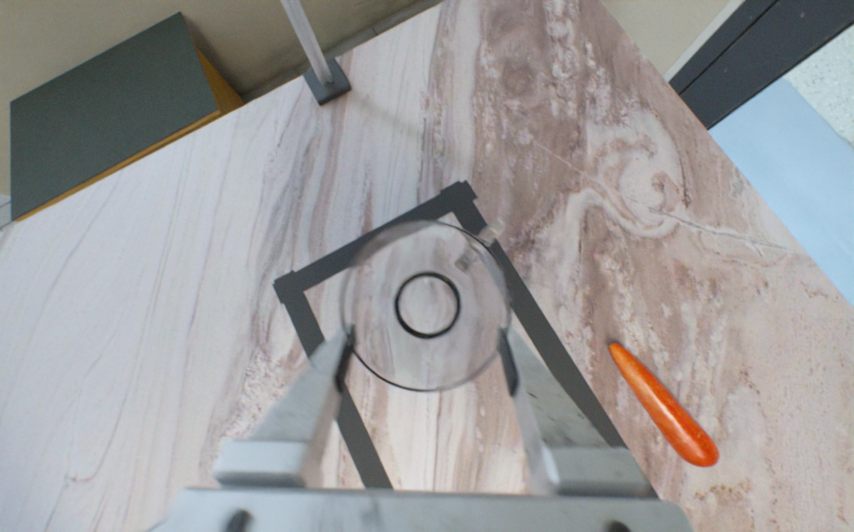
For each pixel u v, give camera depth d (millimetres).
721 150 426
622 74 456
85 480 411
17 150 881
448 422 391
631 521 77
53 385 436
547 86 461
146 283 453
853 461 353
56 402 432
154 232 466
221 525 77
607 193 427
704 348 384
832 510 347
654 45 700
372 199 450
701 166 424
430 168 452
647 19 686
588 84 457
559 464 95
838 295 384
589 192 429
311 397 119
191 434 411
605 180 430
